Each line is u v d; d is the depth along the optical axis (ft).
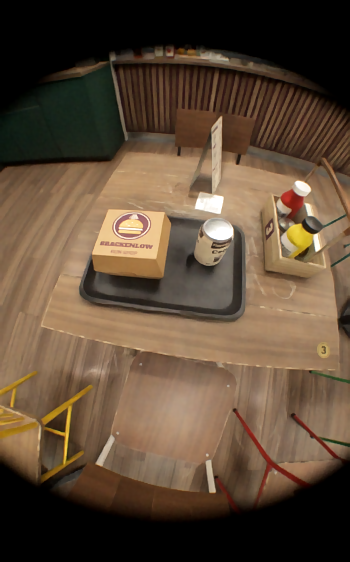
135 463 2.581
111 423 2.863
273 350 1.156
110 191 1.668
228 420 2.938
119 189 1.679
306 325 1.224
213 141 1.160
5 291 3.742
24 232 4.396
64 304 1.238
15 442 1.516
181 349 1.153
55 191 5.005
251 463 2.589
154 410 1.800
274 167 5.777
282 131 4.893
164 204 1.607
